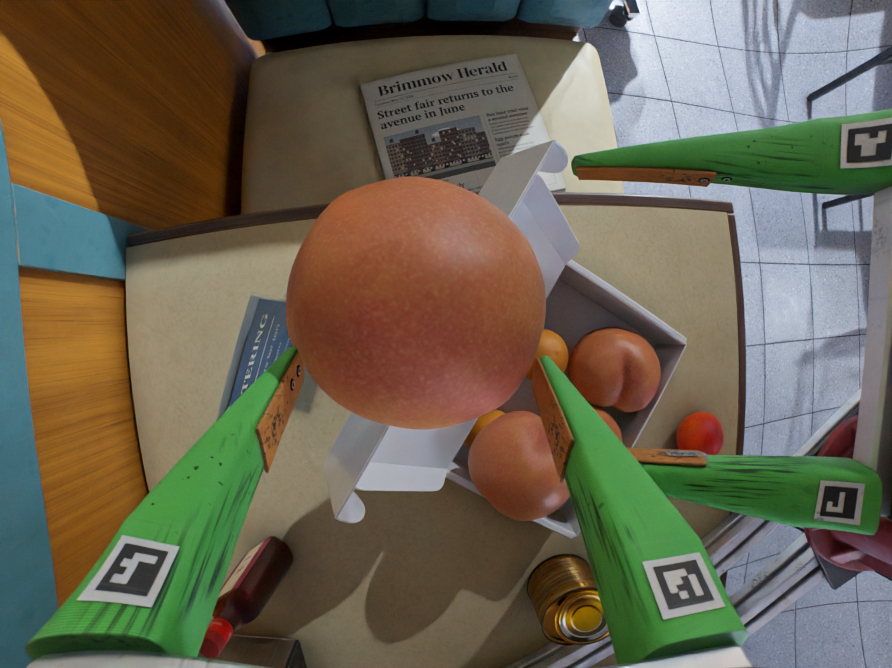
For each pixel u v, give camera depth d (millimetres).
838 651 1338
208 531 75
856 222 1278
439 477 373
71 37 346
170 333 438
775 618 1317
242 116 800
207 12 592
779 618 1318
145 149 467
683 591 65
